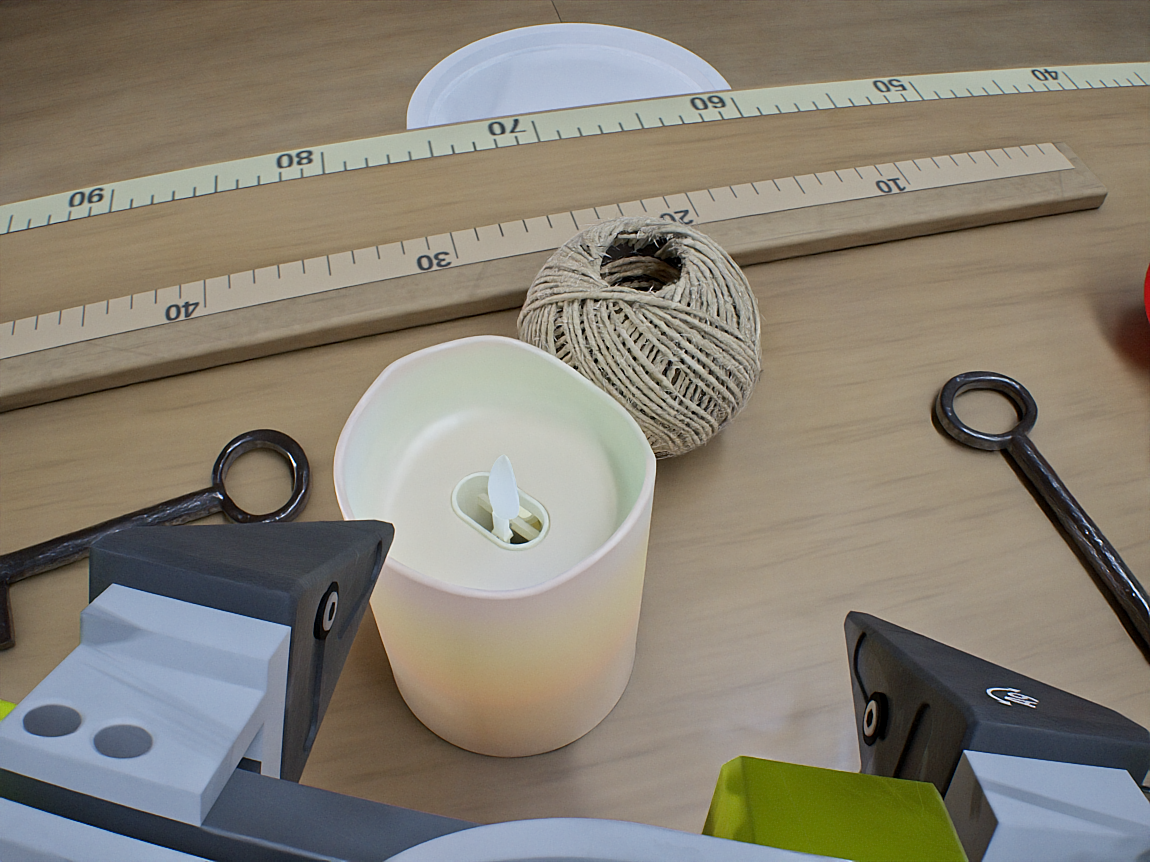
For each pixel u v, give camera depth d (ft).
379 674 0.985
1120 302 1.333
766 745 0.943
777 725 0.956
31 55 5.462
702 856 0.257
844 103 1.609
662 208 1.368
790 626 1.024
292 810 0.309
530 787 0.916
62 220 1.413
